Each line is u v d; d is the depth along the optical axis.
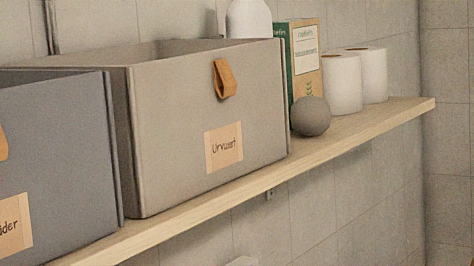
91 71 0.728
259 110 0.950
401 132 1.982
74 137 0.690
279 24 1.176
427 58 2.064
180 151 0.821
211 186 0.871
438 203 2.121
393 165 1.946
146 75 0.770
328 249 1.658
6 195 0.629
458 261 2.119
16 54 0.933
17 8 0.932
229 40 1.033
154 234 0.758
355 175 1.758
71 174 0.689
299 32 1.194
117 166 0.737
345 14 1.683
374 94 1.397
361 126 1.192
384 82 1.411
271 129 0.976
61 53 0.994
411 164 2.050
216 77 0.866
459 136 2.054
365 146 1.798
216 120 0.874
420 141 2.100
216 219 1.301
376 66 1.391
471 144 2.039
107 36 1.064
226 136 0.891
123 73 0.754
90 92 0.705
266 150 0.968
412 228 2.075
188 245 1.238
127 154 0.770
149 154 0.778
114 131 0.732
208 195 0.858
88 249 0.703
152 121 0.780
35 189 0.655
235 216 1.349
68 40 1.003
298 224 1.542
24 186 0.645
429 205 2.137
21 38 0.939
